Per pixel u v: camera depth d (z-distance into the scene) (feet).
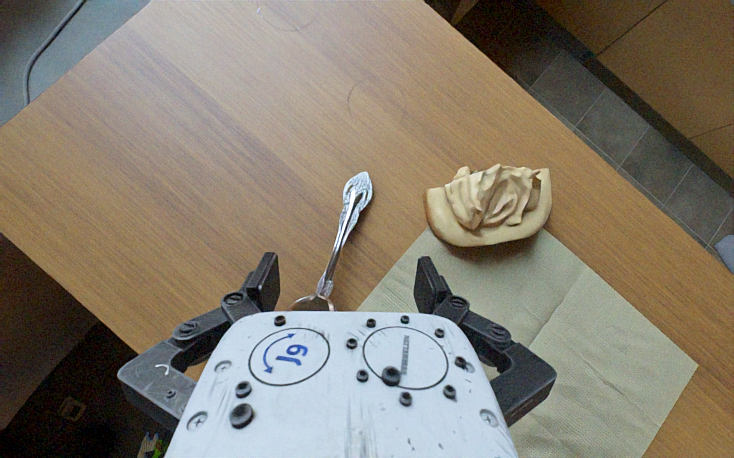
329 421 0.262
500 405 0.352
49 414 1.895
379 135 1.019
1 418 2.301
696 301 1.063
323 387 0.294
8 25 1.304
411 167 1.017
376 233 0.982
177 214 0.930
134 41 0.975
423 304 0.568
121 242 0.907
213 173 0.954
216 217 0.940
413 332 0.382
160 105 0.961
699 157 5.026
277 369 0.314
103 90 0.949
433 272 0.557
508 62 5.033
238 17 1.016
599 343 1.010
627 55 4.406
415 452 0.244
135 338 0.883
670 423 1.007
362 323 0.393
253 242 0.943
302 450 0.239
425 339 0.371
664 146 5.142
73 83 0.943
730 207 5.136
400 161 1.016
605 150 5.028
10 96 1.273
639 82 4.568
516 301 0.999
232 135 0.972
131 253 0.906
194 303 0.908
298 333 0.368
